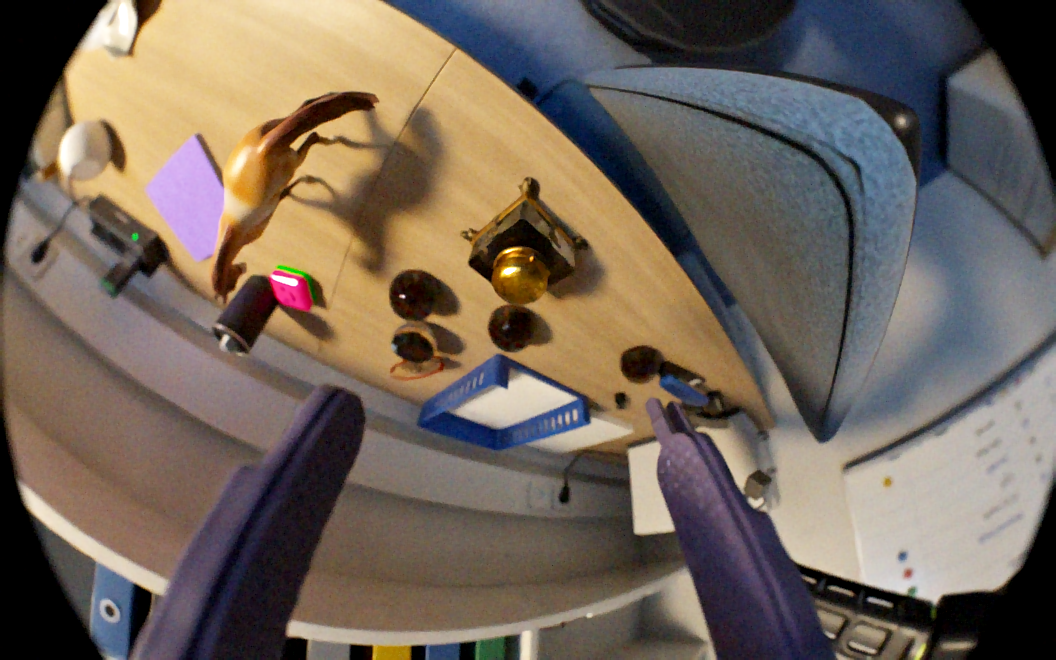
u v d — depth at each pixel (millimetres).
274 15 99
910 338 531
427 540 567
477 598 454
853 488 540
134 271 218
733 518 54
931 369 433
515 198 277
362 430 79
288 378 515
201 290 375
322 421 57
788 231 91
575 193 270
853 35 295
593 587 590
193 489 268
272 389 446
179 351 313
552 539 802
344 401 66
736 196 126
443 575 541
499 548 676
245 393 400
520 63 641
